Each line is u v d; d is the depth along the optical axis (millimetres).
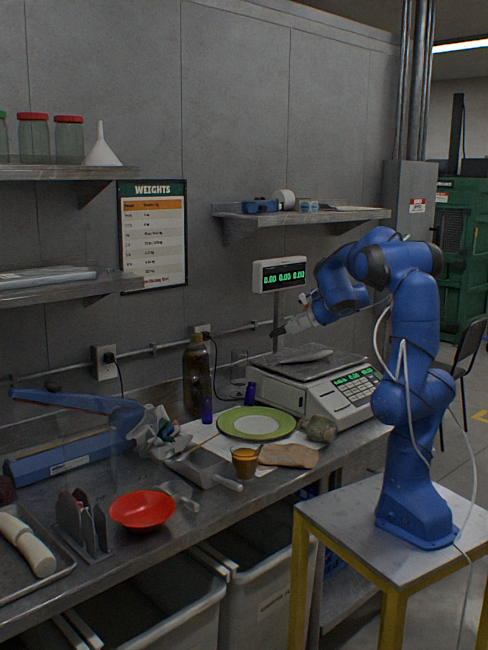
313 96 2404
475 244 5808
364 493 1590
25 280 1487
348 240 2762
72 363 1878
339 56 2465
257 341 2464
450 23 4036
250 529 2052
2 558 1259
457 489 3285
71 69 1680
